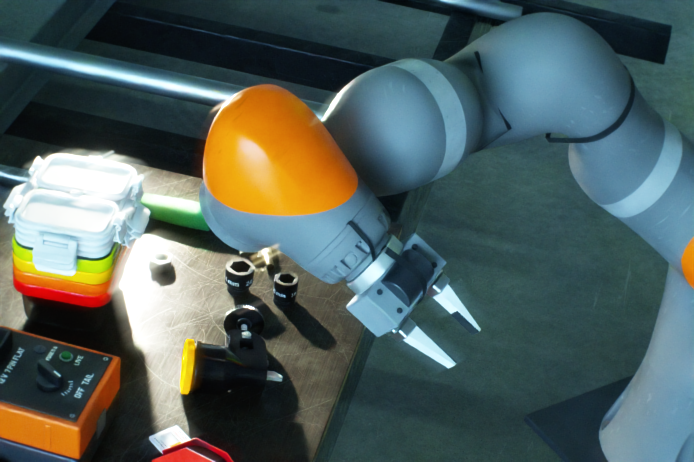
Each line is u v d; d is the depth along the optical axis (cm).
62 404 179.9
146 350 203.3
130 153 273.2
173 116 365.6
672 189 190.7
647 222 193.6
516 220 345.8
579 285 328.1
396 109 166.1
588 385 300.9
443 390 295.0
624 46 333.7
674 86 407.8
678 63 419.3
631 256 339.3
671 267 212.8
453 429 286.1
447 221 342.3
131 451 187.5
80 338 203.7
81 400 180.8
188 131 360.9
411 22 419.5
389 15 421.5
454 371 300.0
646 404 215.8
